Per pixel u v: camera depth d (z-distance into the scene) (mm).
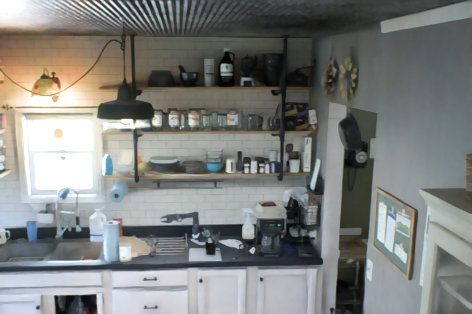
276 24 2977
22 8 2181
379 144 2757
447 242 1437
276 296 3906
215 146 4252
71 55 4025
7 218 4272
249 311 3930
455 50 1990
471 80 1883
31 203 4259
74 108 4095
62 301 4155
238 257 3899
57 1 1977
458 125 1974
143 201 4314
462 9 1914
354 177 4346
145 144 4212
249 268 3855
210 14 2453
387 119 2647
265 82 4008
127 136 4190
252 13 2395
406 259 2418
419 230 2307
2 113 4072
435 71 2147
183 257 3896
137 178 3925
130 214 4331
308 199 4297
